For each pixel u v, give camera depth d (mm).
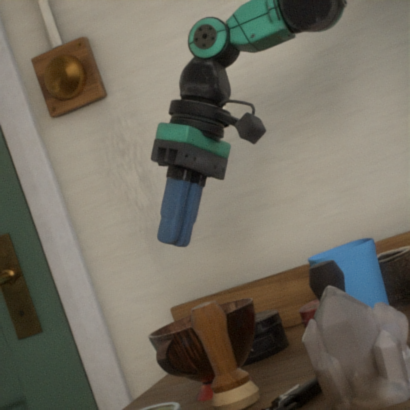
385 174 1291
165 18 1363
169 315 1405
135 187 1402
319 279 915
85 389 1461
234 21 932
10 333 1490
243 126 896
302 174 1325
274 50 1320
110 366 1426
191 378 1034
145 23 1372
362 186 1302
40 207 1436
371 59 1282
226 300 1338
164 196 934
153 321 1414
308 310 1098
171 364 994
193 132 914
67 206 1437
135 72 1384
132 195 1404
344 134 1303
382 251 1266
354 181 1305
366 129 1293
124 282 1422
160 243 1398
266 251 1352
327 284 913
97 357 1431
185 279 1392
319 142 1314
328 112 1306
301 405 854
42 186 1431
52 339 1469
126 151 1400
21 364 1490
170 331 1094
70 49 1391
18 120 1432
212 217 1371
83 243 1435
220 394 922
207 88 930
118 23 1385
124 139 1399
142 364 1426
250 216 1354
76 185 1430
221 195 1363
